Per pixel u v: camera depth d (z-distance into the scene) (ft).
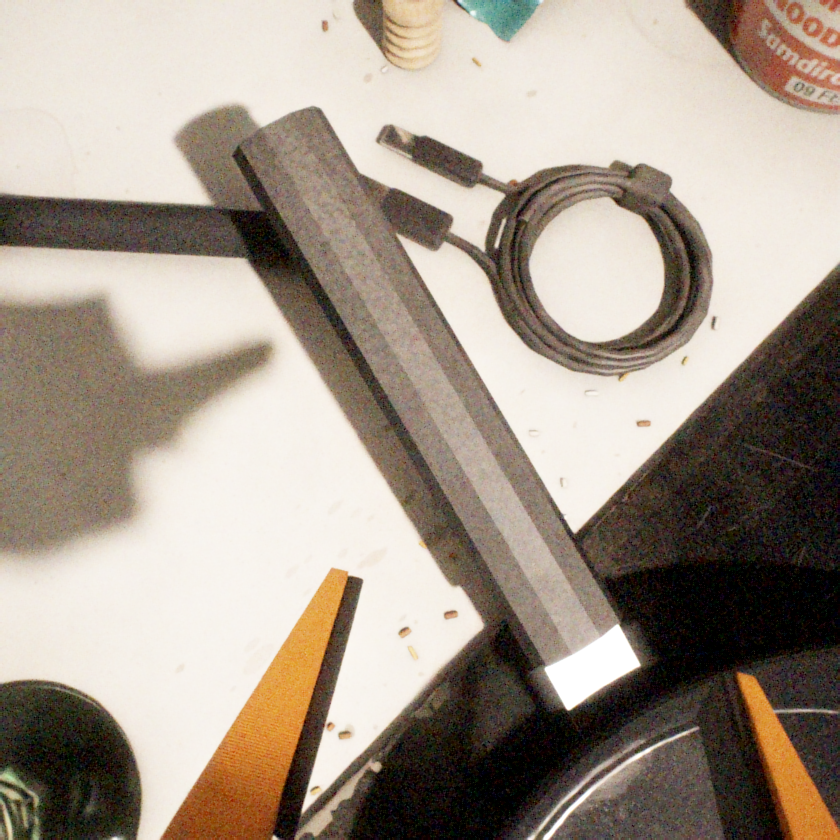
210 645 0.907
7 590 0.919
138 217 0.947
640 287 0.986
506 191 0.993
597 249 0.995
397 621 0.911
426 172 1.015
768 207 1.005
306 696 0.285
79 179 1.015
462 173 0.988
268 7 1.061
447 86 1.038
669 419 0.954
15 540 0.930
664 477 0.924
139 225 0.946
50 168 1.018
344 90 1.037
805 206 1.005
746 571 0.904
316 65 1.044
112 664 0.903
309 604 0.327
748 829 0.293
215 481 0.942
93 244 0.959
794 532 0.912
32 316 0.981
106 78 1.042
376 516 0.934
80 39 1.052
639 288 0.985
